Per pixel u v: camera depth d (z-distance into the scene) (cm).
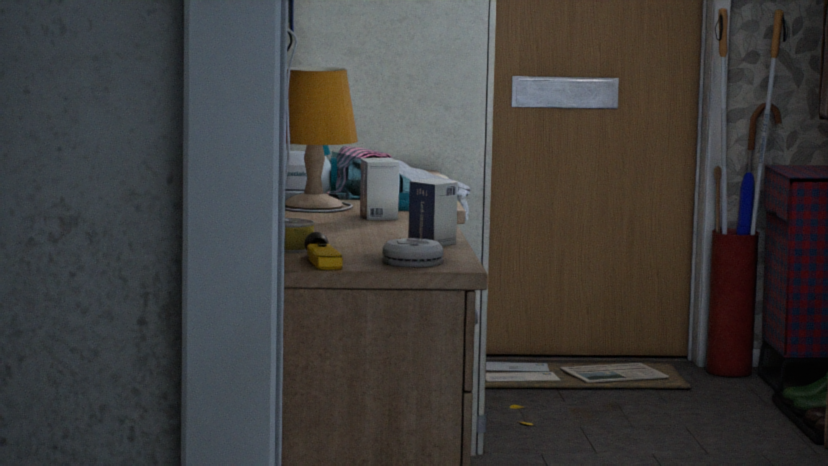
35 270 119.0
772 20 661.3
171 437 121.0
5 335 119.4
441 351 355.7
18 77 117.3
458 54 510.8
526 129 671.6
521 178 673.9
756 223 670.8
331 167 444.0
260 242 117.8
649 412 611.5
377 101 511.2
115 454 120.9
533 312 680.7
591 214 677.2
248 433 119.4
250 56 116.2
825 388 619.4
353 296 353.3
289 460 356.8
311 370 354.7
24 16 116.8
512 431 585.7
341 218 413.5
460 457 358.9
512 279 678.6
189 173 116.9
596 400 625.5
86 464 120.9
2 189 118.2
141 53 117.6
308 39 507.8
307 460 357.0
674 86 672.8
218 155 116.9
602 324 682.9
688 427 594.4
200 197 117.2
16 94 117.4
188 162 116.8
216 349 118.5
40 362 119.8
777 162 668.3
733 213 669.8
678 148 675.9
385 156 474.3
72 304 119.4
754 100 664.8
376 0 507.5
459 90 512.2
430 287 354.0
